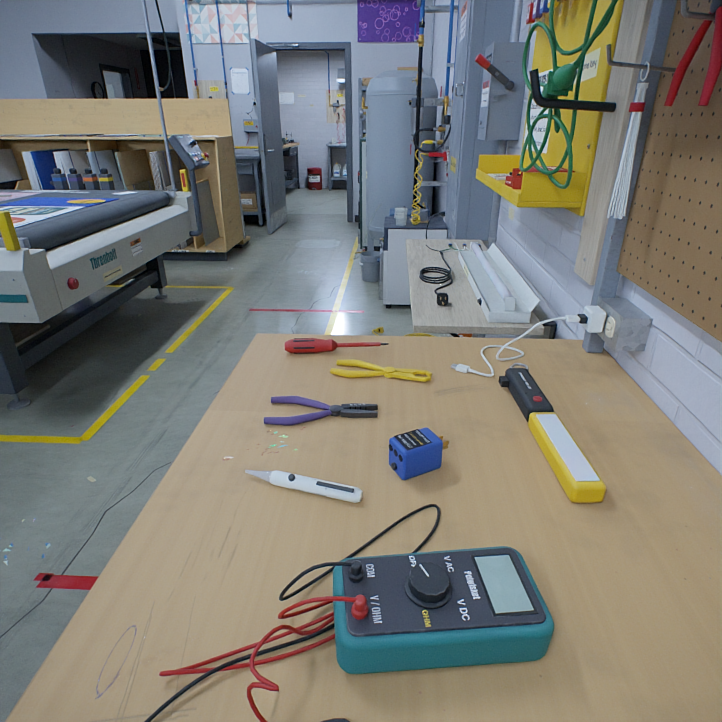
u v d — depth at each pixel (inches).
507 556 17.64
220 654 16.24
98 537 67.87
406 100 156.41
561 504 22.60
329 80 384.50
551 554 19.99
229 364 116.08
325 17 237.81
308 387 32.52
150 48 132.77
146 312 147.59
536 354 37.12
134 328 136.21
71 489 76.70
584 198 42.13
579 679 15.52
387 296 148.20
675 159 27.51
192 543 20.51
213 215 213.97
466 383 33.02
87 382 108.08
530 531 21.11
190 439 27.21
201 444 26.79
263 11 237.97
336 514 22.02
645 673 15.69
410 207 171.13
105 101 198.96
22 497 75.07
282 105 396.16
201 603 17.96
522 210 63.46
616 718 14.51
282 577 18.98
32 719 14.48
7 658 52.59
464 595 16.18
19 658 52.59
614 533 21.01
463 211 82.98
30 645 53.89
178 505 22.54
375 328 136.23
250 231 255.76
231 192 203.26
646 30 31.94
